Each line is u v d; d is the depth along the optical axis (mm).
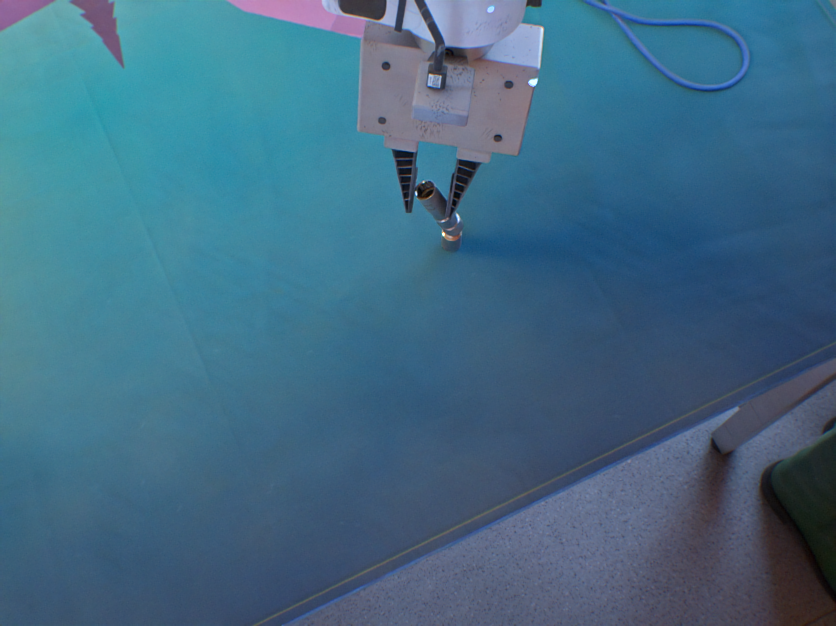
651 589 1546
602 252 879
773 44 944
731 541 1567
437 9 610
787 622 1526
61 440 834
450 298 868
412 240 887
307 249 886
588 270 874
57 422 840
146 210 902
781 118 918
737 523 1576
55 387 850
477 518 806
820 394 1641
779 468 1518
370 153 916
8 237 896
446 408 836
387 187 904
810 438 1618
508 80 675
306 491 816
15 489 822
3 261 889
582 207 893
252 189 907
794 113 920
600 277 871
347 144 920
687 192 896
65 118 935
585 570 1558
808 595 1538
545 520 1584
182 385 848
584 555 1565
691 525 1577
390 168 910
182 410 841
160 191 908
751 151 908
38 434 837
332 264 881
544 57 945
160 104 938
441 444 826
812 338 849
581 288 868
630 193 897
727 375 840
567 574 1556
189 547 803
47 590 795
